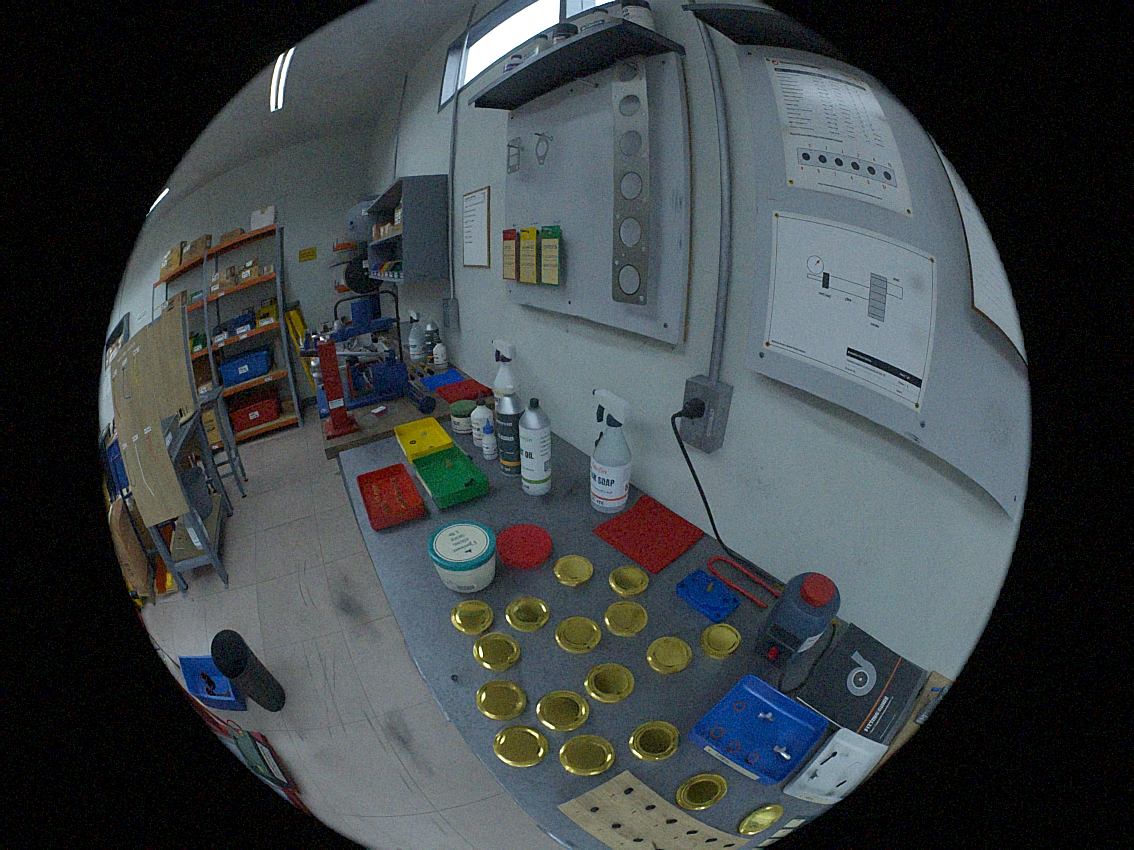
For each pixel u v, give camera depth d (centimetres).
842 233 36.4
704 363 68.6
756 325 53.7
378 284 241.7
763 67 30.1
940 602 30.1
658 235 63.7
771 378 57.7
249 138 138.2
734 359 63.0
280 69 49.9
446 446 102.3
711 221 57.6
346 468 95.6
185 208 149.8
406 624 54.4
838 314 41.5
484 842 52.2
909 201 23.9
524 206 94.1
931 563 34.0
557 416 114.6
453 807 68.0
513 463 93.3
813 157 34.3
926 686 21.8
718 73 39.3
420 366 169.4
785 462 58.9
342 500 223.4
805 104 29.3
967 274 19.1
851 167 29.8
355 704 102.6
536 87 73.1
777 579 62.3
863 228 33.3
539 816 25.6
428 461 97.3
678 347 72.6
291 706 88.0
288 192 253.4
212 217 196.0
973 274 16.5
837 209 35.5
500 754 34.5
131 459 74.0
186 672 49.5
